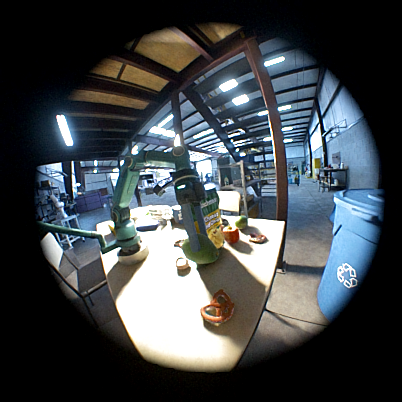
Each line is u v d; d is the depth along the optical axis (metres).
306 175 9.246
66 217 1.637
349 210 0.366
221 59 0.875
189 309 0.217
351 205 0.354
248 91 1.456
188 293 0.265
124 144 3.217
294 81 4.048
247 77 4.318
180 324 0.179
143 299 0.240
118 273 0.333
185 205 0.228
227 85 5.060
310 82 3.794
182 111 7.260
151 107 1.916
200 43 0.793
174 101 1.374
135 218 0.890
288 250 1.268
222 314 0.188
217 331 0.161
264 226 0.586
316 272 0.821
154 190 0.283
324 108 4.228
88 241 2.009
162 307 0.221
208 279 0.311
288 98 5.568
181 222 0.785
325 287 0.509
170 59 0.971
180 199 0.231
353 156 2.488
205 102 1.685
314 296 0.610
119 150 3.510
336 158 3.899
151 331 0.157
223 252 0.434
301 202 2.925
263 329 0.512
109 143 2.829
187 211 0.225
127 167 0.336
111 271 0.338
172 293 0.266
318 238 1.299
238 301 0.226
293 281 0.829
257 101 1.502
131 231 0.416
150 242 0.566
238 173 7.418
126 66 0.871
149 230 0.726
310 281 0.758
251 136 2.318
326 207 2.210
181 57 0.973
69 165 5.210
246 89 1.406
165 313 0.205
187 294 0.262
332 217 0.674
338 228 0.476
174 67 1.122
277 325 0.510
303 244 1.288
